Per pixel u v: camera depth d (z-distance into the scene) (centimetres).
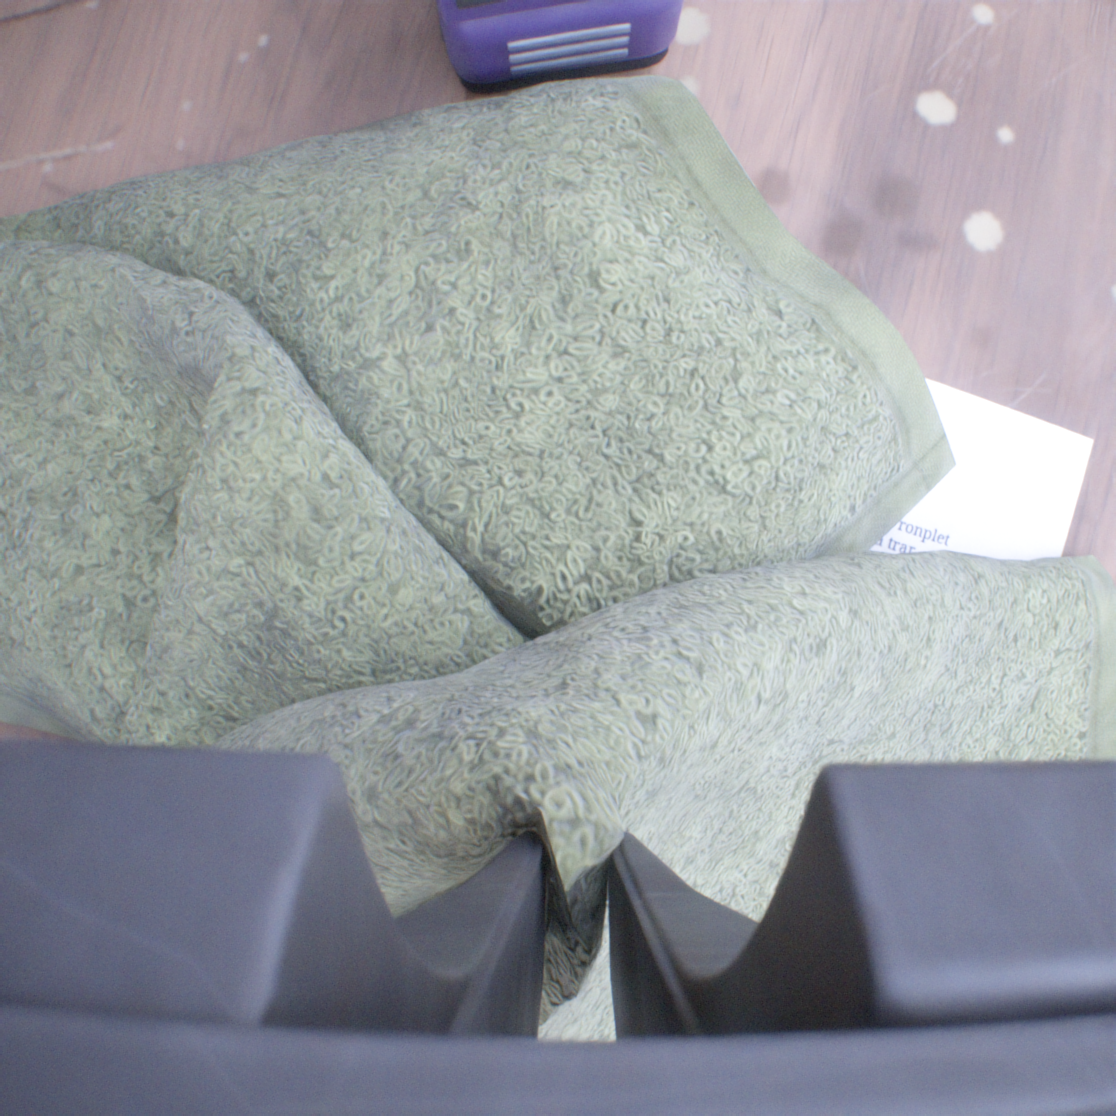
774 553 21.3
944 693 22.5
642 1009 10.1
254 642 19.3
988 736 24.3
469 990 7.8
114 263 19.3
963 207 25.4
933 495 25.4
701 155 20.6
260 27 23.2
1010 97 25.4
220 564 18.5
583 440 19.8
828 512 21.8
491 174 20.2
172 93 22.9
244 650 19.4
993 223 25.4
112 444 20.7
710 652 16.4
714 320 20.3
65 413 20.5
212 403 17.8
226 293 19.5
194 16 22.9
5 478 20.6
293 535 18.4
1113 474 26.0
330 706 16.2
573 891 13.2
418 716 15.0
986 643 22.8
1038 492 25.7
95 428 20.6
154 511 20.9
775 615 17.8
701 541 20.3
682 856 19.3
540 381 19.7
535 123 20.5
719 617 17.2
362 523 18.9
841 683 19.1
